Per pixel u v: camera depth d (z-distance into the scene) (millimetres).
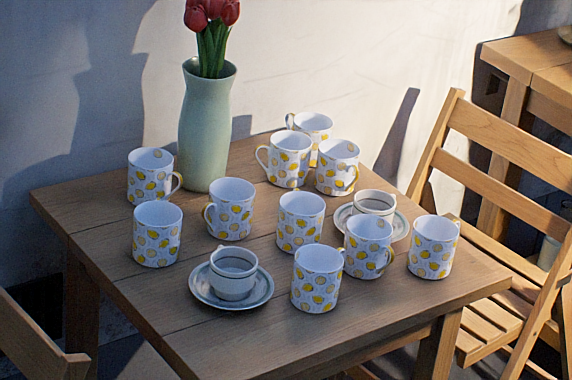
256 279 1916
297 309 1881
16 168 2078
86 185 2125
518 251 3267
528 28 2821
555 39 2783
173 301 1857
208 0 1976
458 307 1986
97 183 2136
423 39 2600
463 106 2544
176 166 2226
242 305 1839
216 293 1874
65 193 2092
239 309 1828
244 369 1735
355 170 2153
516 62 2632
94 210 2056
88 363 1629
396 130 2688
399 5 2501
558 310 2476
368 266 1961
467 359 2293
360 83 2538
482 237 2657
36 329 1682
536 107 2714
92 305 2175
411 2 2520
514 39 2749
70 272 2143
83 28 2030
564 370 2641
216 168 2130
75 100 2089
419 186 2605
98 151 2175
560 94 2545
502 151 2475
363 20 2454
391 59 2565
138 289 1872
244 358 1757
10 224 2126
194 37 2192
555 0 2837
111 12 2051
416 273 2004
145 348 2503
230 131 2119
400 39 2553
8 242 2143
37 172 2110
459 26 2657
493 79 2820
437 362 2124
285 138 2239
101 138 2165
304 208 2057
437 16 2594
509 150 2464
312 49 2400
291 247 2007
